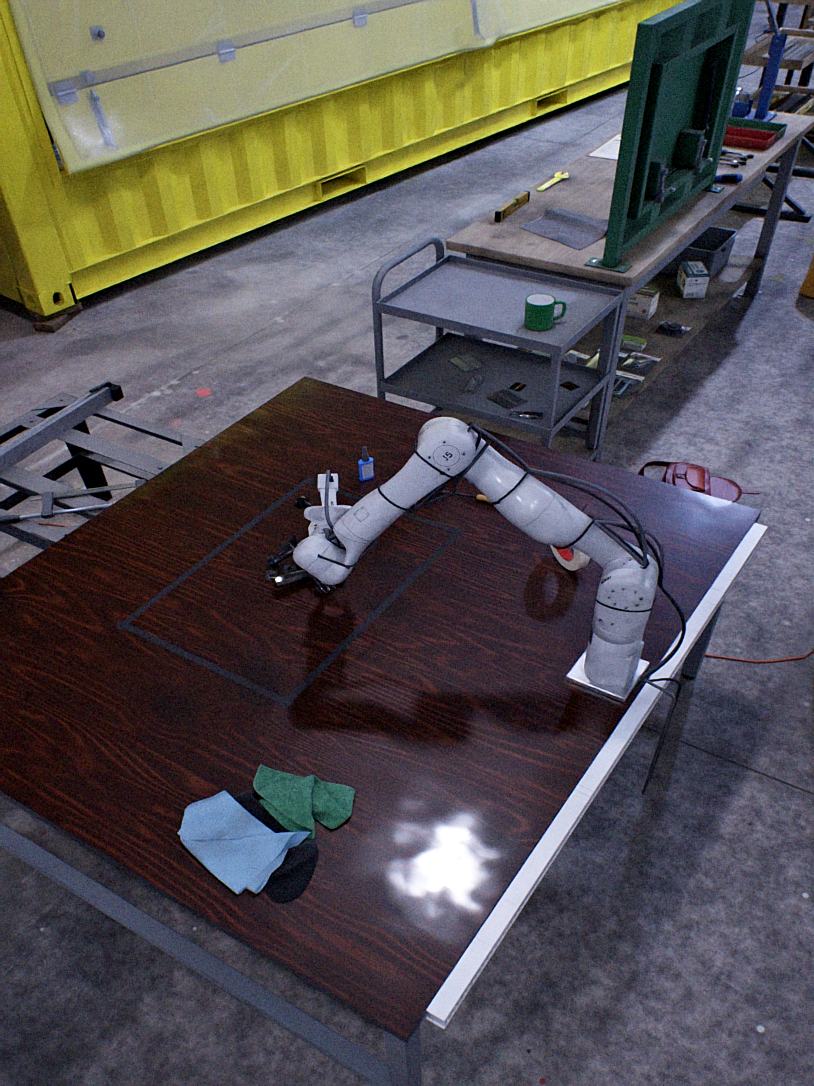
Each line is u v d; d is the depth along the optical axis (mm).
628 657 1772
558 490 2337
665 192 2980
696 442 3641
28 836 2383
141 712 1829
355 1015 2031
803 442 3624
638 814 2393
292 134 4975
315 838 1610
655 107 2622
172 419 3851
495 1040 1986
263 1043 1991
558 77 6464
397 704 1829
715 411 3804
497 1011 2031
